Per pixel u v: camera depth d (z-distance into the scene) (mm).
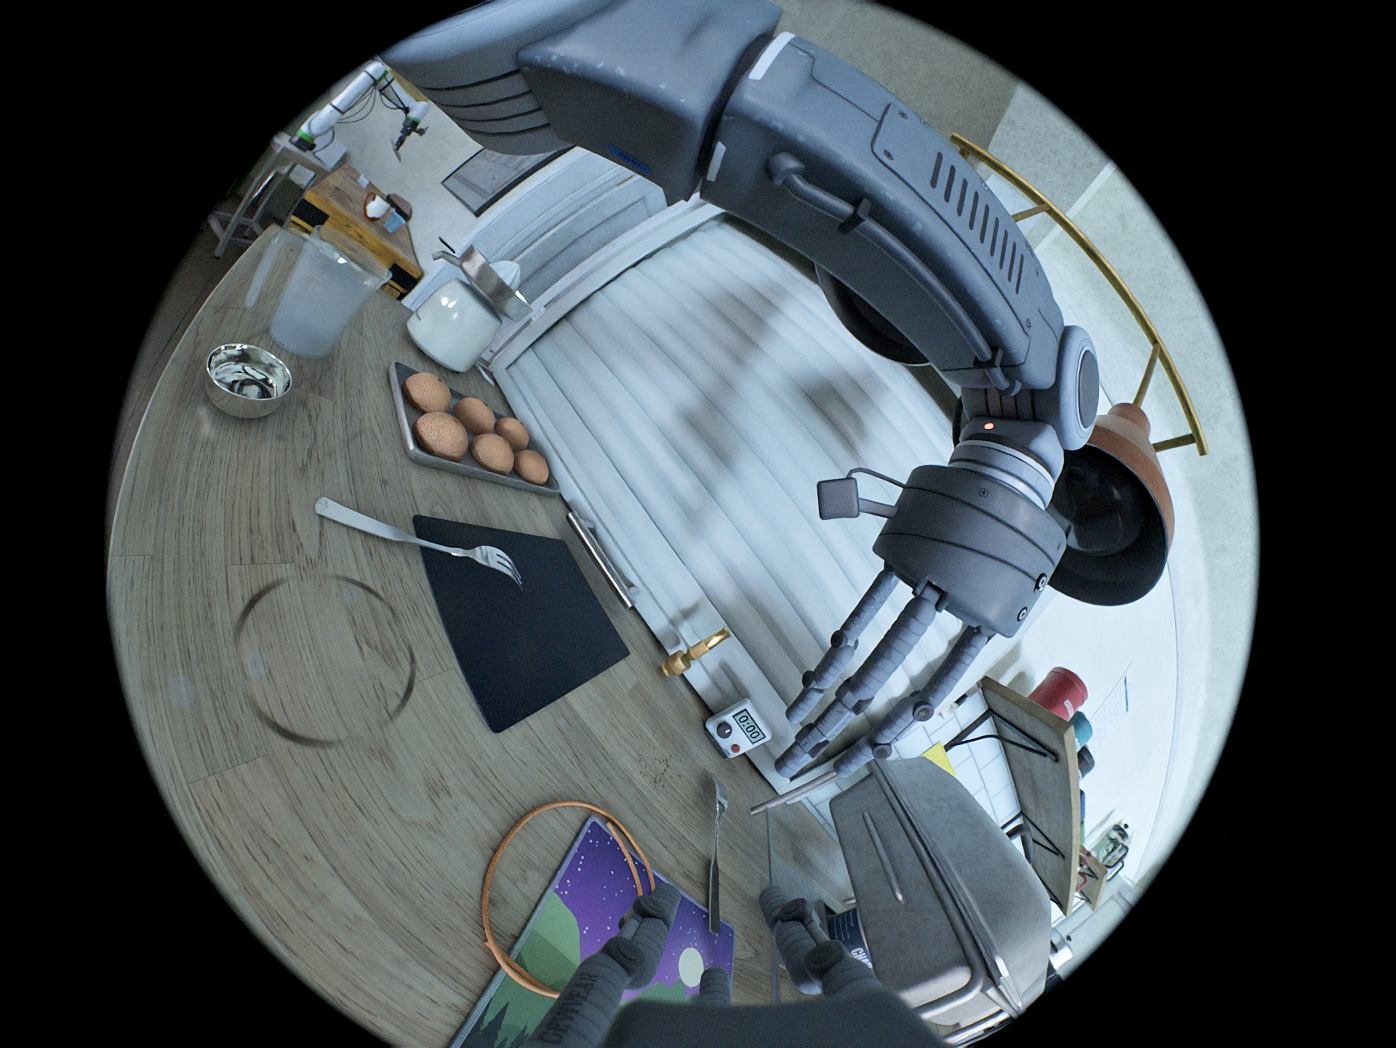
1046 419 82
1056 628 391
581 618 342
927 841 148
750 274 508
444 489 258
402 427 229
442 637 172
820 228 70
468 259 279
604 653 335
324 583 110
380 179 761
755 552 490
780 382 492
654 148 52
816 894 229
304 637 86
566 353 555
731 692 477
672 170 62
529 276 1037
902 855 158
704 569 493
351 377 187
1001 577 88
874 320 241
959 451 121
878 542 150
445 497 254
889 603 449
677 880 172
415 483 223
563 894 107
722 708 459
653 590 502
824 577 463
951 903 84
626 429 525
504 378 552
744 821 309
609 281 554
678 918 137
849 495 148
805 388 487
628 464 520
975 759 423
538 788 157
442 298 302
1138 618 297
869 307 238
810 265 508
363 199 485
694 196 549
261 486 84
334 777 64
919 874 130
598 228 997
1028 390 84
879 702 438
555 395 545
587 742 224
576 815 162
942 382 458
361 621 123
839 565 470
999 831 120
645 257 546
